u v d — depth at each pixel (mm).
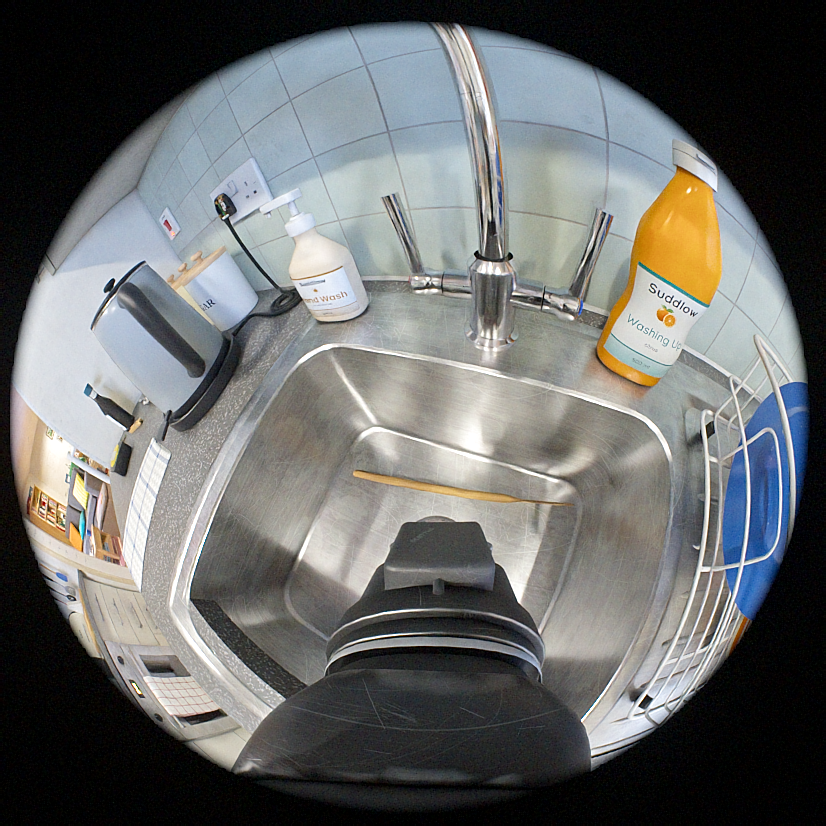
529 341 208
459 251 236
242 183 182
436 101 80
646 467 156
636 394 158
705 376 138
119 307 115
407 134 122
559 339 203
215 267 274
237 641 132
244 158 146
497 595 55
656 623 66
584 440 213
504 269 146
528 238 187
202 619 129
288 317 321
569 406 188
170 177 131
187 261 385
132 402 379
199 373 210
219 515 194
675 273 71
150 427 304
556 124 64
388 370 261
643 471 160
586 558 206
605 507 214
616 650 77
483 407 246
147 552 174
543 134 80
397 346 235
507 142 103
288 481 282
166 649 369
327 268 211
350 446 386
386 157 151
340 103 86
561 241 171
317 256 202
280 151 144
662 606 71
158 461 244
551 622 196
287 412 262
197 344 232
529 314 223
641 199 81
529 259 208
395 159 152
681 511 102
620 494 192
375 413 365
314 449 315
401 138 127
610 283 177
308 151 148
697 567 63
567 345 198
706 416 128
